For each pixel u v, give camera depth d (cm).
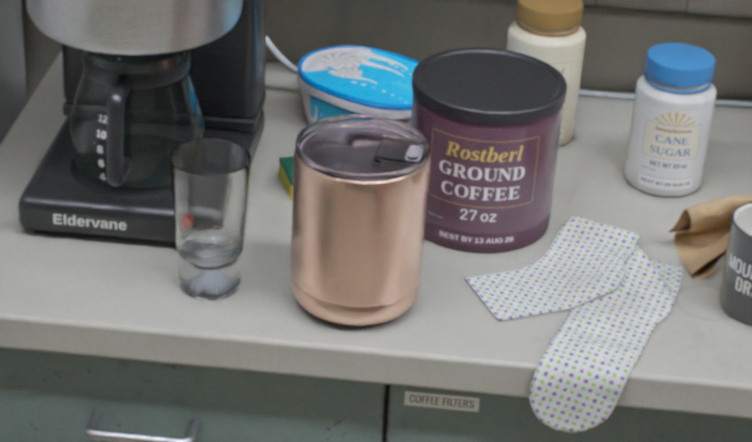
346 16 202.9
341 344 153.1
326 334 154.4
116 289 159.3
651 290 163.1
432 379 153.4
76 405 161.0
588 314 158.7
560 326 157.6
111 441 162.7
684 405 152.2
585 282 163.0
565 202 178.9
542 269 166.1
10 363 159.2
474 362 152.1
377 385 156.5
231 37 174.1
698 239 172.6
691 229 168.4
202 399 159.2
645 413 155.2
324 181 147.5
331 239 149.9
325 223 149.4
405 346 153.3
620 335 156.3
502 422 157.3
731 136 194.9
